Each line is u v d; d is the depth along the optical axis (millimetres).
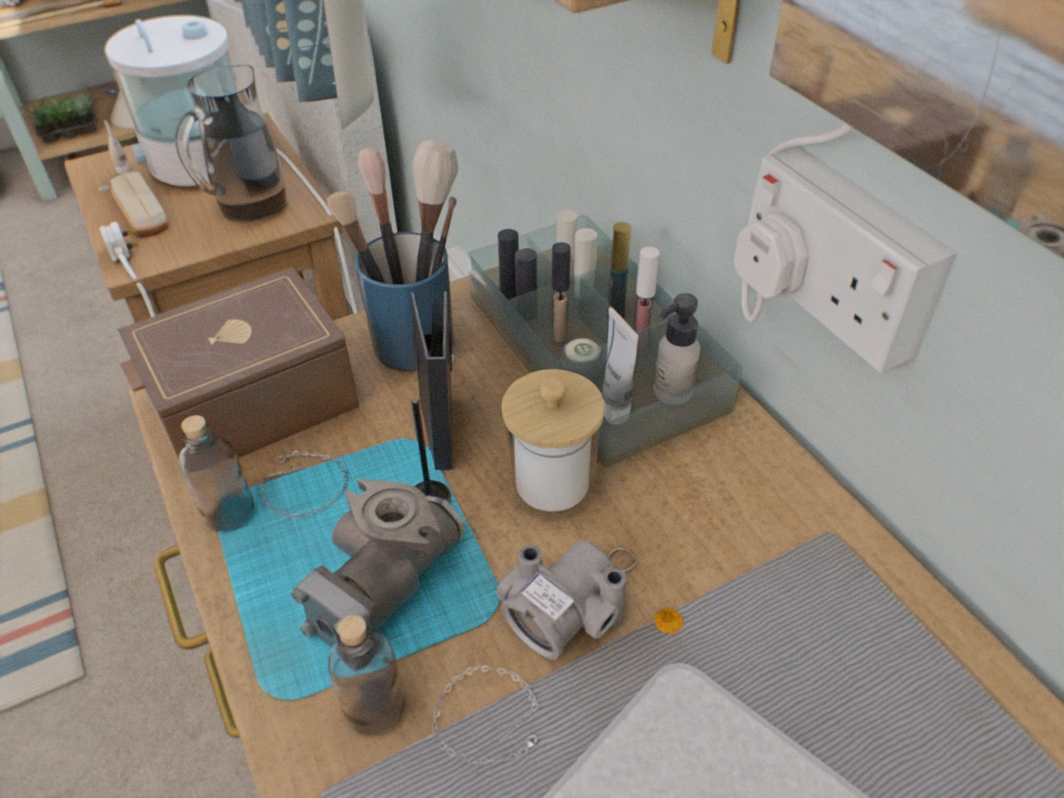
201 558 664
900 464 662
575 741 561
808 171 615
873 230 566
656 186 825
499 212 1190
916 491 656
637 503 696
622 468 721
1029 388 536
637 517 686
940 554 657
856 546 666
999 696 583
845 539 670
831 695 580
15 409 1828
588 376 781
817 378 713
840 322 614
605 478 714
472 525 682
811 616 621
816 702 577
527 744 558
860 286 585
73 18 2133
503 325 845
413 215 1547
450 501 697
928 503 650
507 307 863
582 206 971
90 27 2475
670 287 866
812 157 628
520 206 1121
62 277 2140
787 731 564
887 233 563
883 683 586
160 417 665
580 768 548
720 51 670
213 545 672
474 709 580
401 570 605
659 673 591
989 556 614
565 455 642
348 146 1397
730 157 714
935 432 618
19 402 1842
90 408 1834
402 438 746
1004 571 606
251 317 734
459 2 1070
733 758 551
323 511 692
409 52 1283
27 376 1902
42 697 1395
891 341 579
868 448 688
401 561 607
